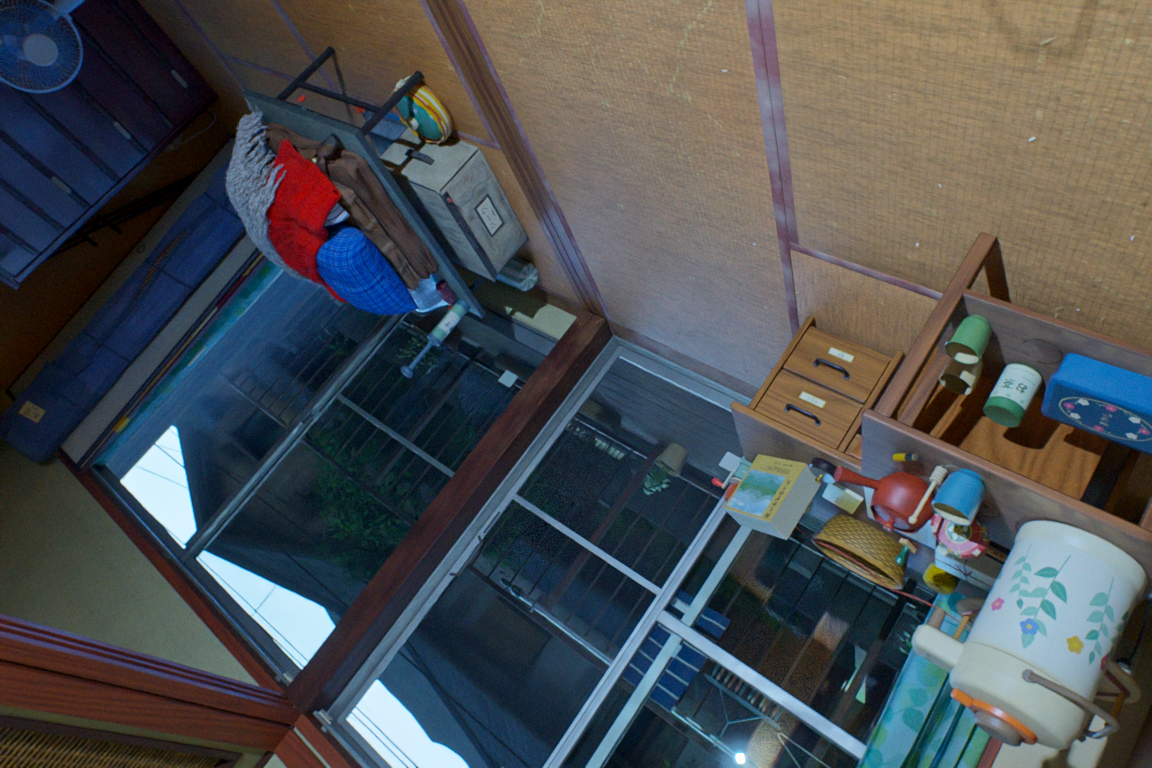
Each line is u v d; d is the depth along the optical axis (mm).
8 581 3248
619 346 3147
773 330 2258
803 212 1727
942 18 1147
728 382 2778
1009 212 1364
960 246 1507
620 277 2624
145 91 3544
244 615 2963
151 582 3018
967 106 1242
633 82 1727
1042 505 1178
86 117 3404
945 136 1317
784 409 1941
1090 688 1088
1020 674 1083
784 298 2076
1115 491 1612
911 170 1427
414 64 2291
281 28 2674
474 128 2390
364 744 2592
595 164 2121
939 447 1240
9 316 3860
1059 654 1086
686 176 1899
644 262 2422
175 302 3596
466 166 2459
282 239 2493
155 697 2031
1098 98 1099
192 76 3678
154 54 3503
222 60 3334
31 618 3104
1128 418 1272
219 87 3687
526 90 2029
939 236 1521
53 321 4026
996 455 1514
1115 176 1180
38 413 3412
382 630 2686
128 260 4021
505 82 2060
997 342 1431
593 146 2051
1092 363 1303
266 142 2469
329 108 3015
